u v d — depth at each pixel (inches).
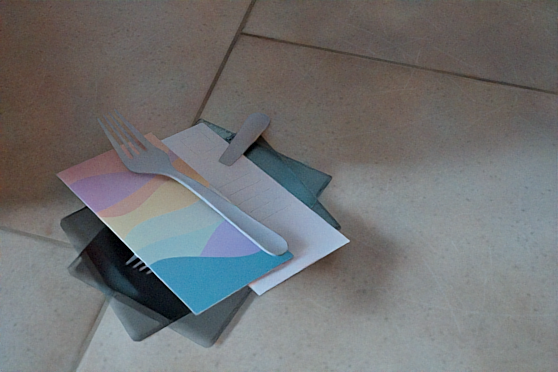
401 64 26.34
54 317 21.02
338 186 23.37
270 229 21.43
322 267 21.76
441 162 23.82
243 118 25.02
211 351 20.36
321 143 24.35
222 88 25.80
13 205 23.19
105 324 20.88
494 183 23.32
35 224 22.78
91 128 24.89
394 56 26.51
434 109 25.08
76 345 20.54
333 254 22.00
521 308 20.91
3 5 28.39
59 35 27.43
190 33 27.38
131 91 25.80
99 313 21.11
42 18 27.96
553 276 21.45
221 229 21.49
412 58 26.44
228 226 21.59
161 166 22.85
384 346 20.34
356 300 21.14
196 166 23.30
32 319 21.00
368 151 24.13
